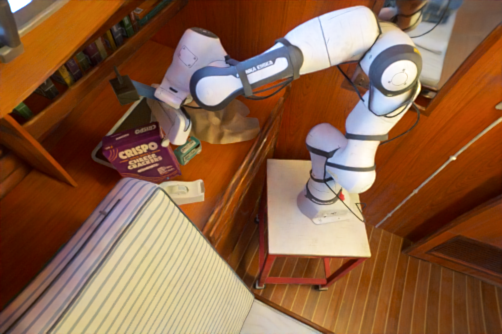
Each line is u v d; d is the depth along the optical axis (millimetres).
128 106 1250
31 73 484
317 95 1311
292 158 1749
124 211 551
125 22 1013
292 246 1110
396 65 606
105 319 511
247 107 1230
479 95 1028
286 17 1095
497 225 1329
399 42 622
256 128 1216
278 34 1162
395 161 1419
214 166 1112
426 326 1646
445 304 1712
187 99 764
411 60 600
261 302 1190
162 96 713
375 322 1639
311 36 634
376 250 1856
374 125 774
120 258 524
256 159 1272
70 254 521
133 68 1376
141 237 556
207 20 1253
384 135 796
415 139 1272
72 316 466
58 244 932
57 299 468
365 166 839
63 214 984
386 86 641
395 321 1648
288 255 1117
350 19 617
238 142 1178
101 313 503
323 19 637
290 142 1641
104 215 557
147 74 1359
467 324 1671
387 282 1756
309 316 1638
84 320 481
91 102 1253
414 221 1721
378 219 1863
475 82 1001
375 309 1674
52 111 842
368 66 663
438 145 1246
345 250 1112
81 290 475
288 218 1169
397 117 759
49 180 1049
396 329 1628
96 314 496
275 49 627
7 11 304
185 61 708
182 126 762
